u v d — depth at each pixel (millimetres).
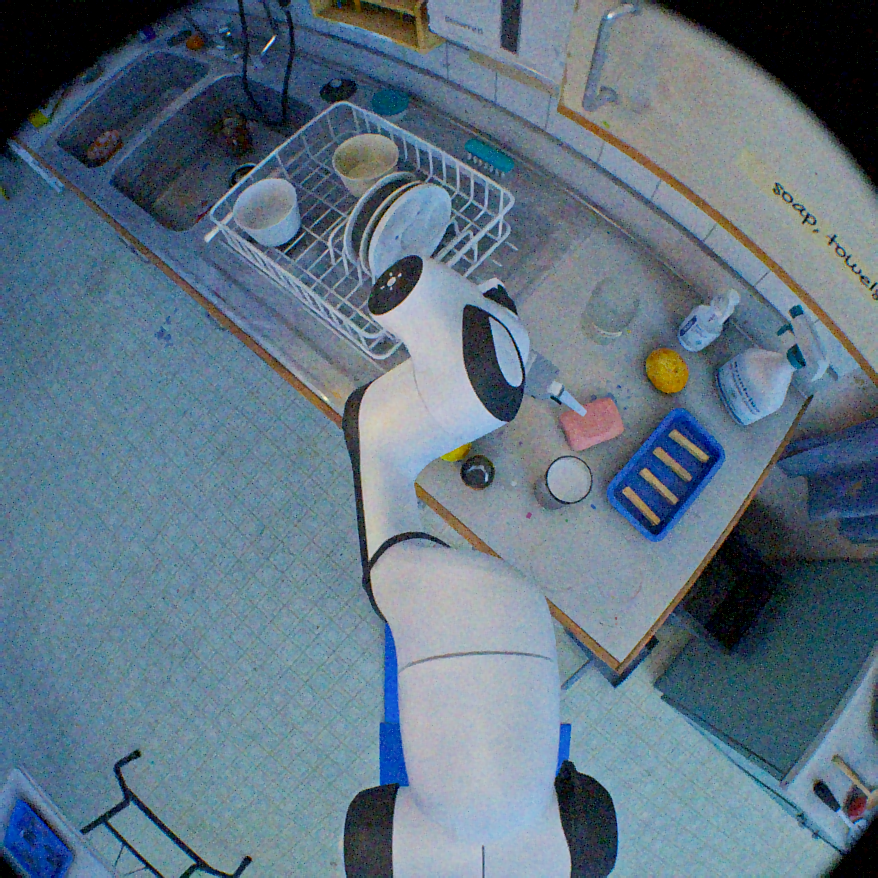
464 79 787
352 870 336
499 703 310
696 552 812
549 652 345
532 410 850
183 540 1803
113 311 1916
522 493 839
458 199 898
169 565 1799
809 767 763
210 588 1782
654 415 837
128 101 1125
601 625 812
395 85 905
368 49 840
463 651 327
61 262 1972
